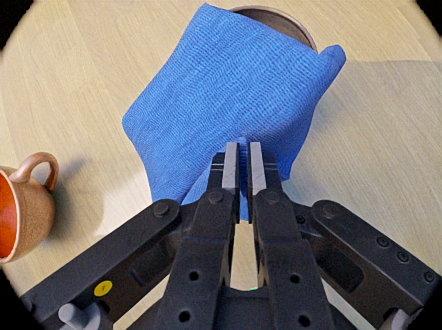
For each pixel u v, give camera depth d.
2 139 0.266
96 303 0.056
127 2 0.269
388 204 0.219
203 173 0.143
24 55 0.277
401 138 0.224
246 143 0.112
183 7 0.261
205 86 0.127
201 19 0.127
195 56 0.126
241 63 0.121
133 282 0.064
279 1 0.252
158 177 0.163
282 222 0.066
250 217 0.091
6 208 0.229
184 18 0.259
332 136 0.231
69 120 0.258
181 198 0.169
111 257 0.059
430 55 0.230
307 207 0.077
